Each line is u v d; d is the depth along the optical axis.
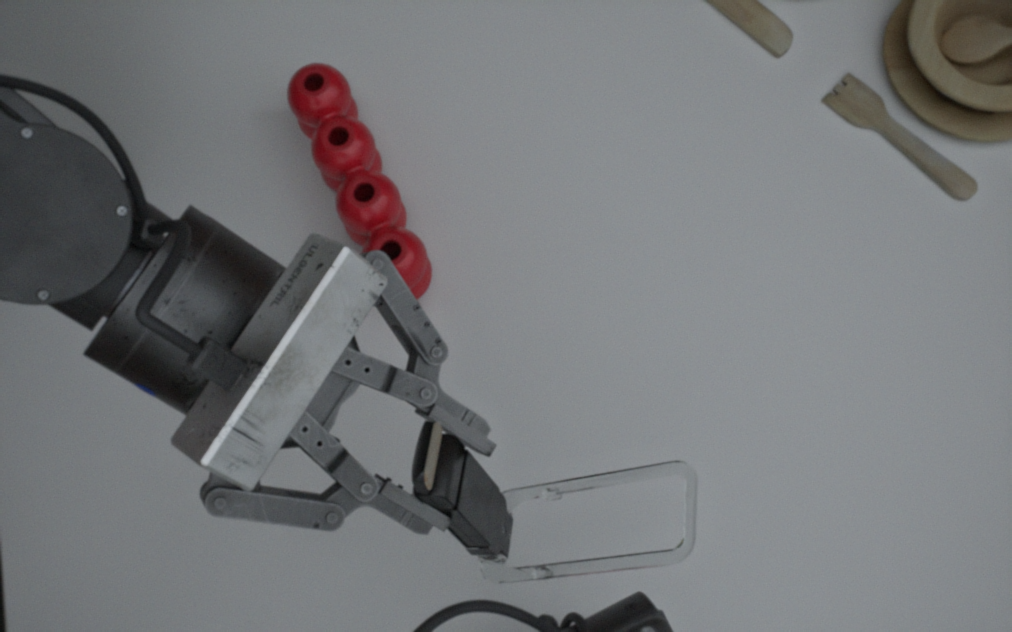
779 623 0.601
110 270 0.322
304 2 0.723
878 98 0.685
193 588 0.614
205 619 0.609
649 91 0.697
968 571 0.606
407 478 0.629
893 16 0.695
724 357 0.645
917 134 0.684
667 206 0.674
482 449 0.450
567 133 0.690
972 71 0.682
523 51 0.708
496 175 0.683
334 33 0.716
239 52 0.713
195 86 0.707
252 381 0.330
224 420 0.328
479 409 0.640
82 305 0.376
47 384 0.651
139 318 0.305
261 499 0.411
